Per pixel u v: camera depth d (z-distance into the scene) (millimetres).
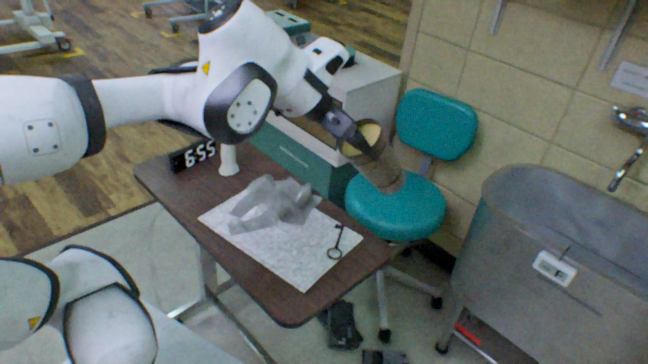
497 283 1435
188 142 2892
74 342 626
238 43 558
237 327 1740
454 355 1839
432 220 1649
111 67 3646
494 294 1460
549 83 1544
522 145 1695
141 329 648
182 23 4607
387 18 5409
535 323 1387
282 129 2086
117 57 3808
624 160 1466
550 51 1505
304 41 640
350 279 1106
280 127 2092
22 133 435
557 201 1578
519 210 1672
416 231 1616
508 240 1345
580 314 1266
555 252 1250
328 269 1123
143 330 650
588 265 1197
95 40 4045
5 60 3559
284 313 1009
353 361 1774
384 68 1901
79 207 2322
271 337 1824
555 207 1592
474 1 1627
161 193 1297
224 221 1223
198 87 574
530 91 1600
